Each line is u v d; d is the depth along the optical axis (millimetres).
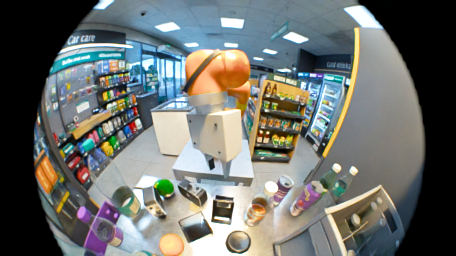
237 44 3654
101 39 607
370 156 263
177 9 1062
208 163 295
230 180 601
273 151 2091
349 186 365
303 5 623
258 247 286
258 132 1779
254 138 1754
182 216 356
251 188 499
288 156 1998
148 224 298
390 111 138
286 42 2463
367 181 263
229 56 149
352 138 375
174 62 4163
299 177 1744
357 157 340
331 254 90
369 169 262
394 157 133
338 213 154
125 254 176
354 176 345
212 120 194
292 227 341
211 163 301
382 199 142
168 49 2917
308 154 2388
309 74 2500
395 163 125
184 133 1626
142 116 2459
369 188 244
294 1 615
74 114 716
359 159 327
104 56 916
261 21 1590
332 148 520
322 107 2381
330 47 1561
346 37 786
